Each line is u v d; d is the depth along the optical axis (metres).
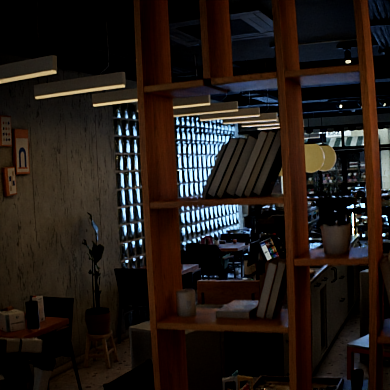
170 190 2.249
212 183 2.088
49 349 2.567
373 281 1.827
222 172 2.073
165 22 2.254
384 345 3.766
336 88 10.968
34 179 5.925
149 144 2.103
